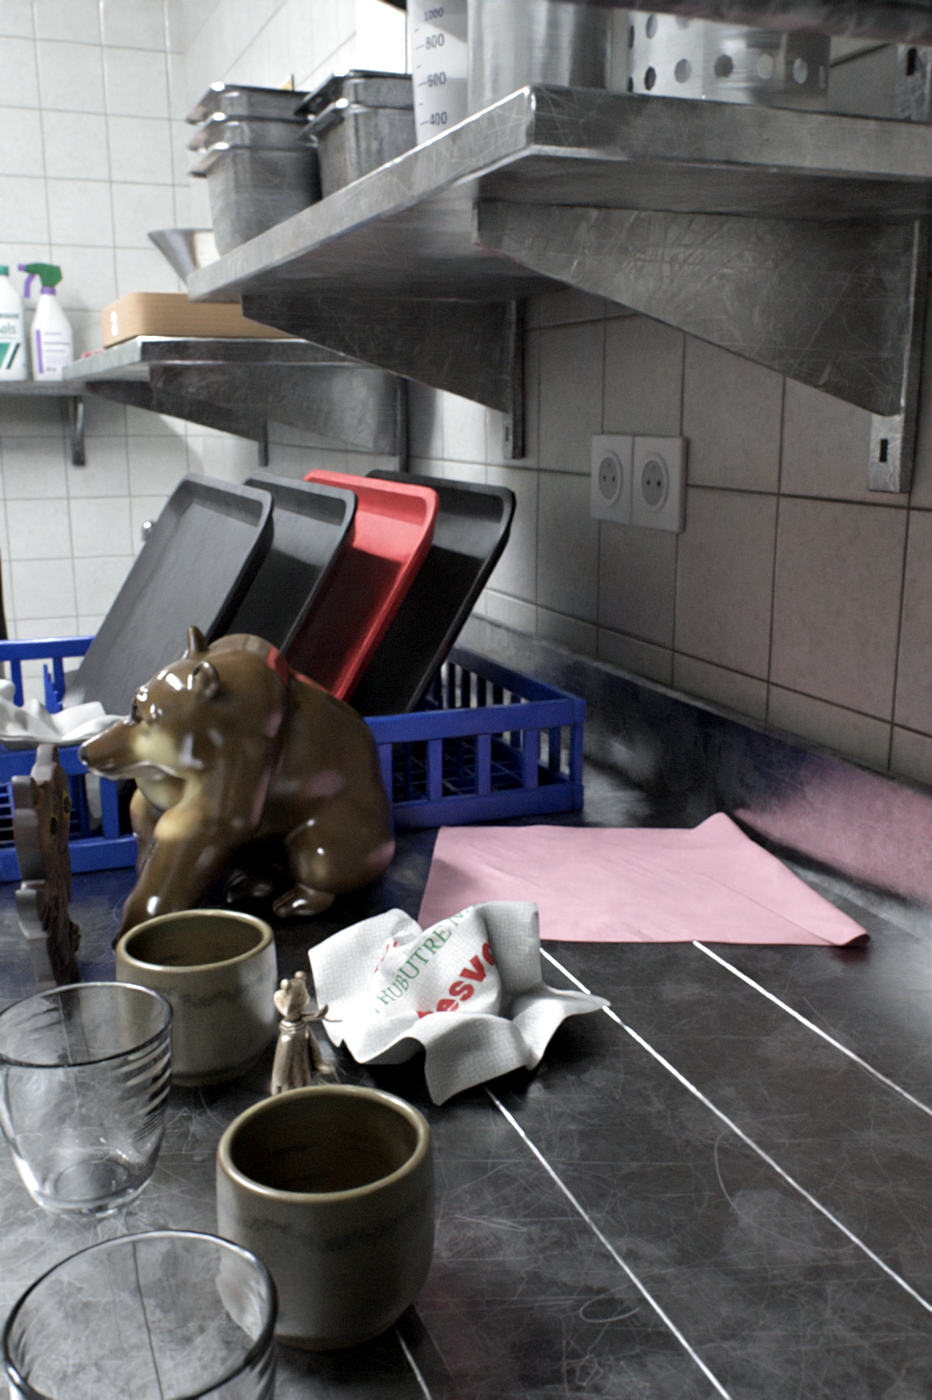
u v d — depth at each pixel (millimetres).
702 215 770
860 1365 474
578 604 1343
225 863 831
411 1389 463
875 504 895
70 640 1411
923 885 850
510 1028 670
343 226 855
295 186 1253
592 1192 577
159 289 3172
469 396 1409
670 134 607
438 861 996
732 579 1070
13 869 958
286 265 1044
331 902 893
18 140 2989
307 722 875
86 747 824
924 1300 507
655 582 1190
